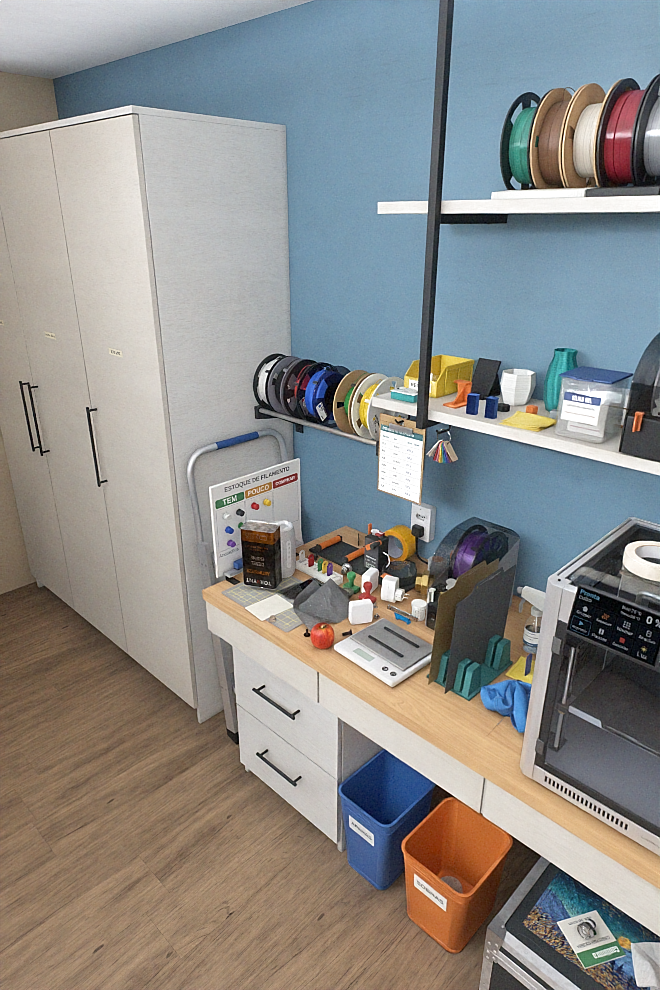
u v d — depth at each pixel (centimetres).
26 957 176.8
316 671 171.3
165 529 227.6
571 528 178.9
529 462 182.2
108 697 271.9
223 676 239.3
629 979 141.0
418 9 167.6
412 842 181.4
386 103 181.6
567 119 125.6
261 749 219.0
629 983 140.3
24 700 270.3
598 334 159.0
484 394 173.3
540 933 149.8
